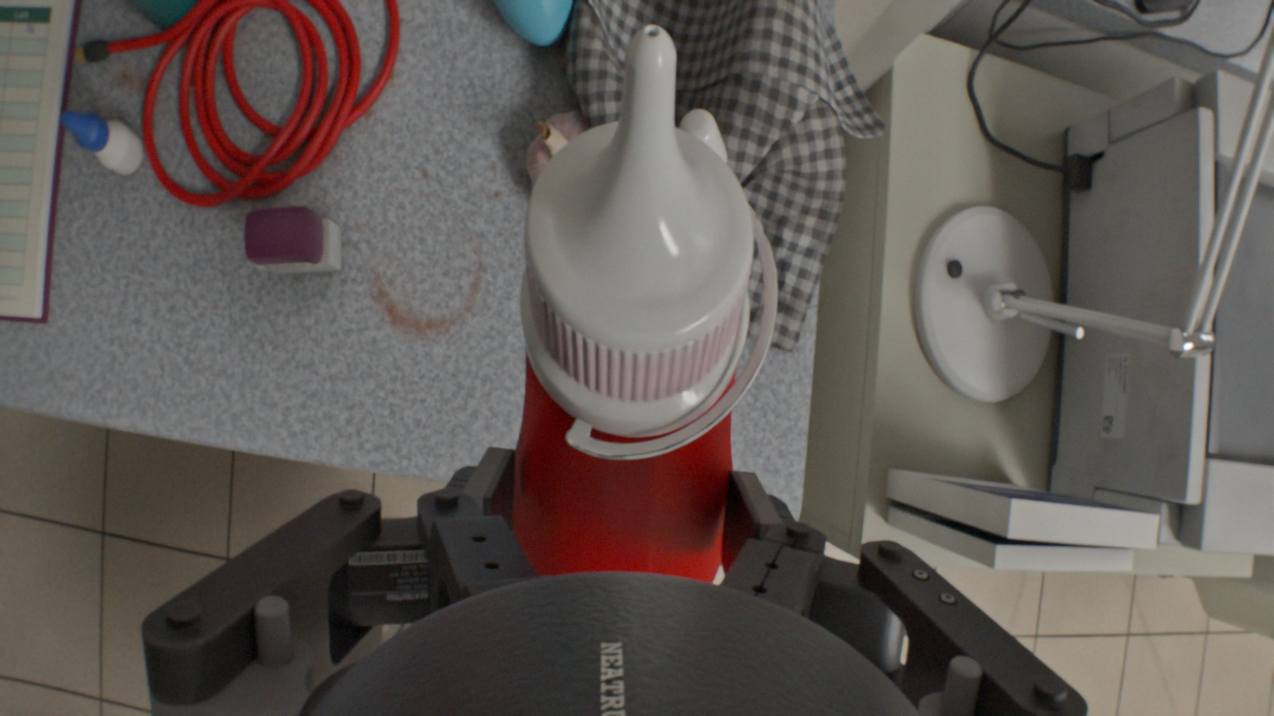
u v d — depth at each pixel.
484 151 0.458
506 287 0.459
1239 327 0.556
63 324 0.421
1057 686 0.090
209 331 0.434
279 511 1.307
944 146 0.711
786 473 0.480
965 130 0.715
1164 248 0.570
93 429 1.258
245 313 0.438
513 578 0.101
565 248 0.117
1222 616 1.204
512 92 0.461
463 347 0.455
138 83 0.429
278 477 1.308
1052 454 0.714
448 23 0.456
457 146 0.456
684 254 0.115
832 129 0.427
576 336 0.116
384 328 0.449
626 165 0.107
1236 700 1.579
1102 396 0.643
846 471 0.751
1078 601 1.512
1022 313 0.643
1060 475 0.697
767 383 0.479
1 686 1.220
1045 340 0.704
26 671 1.228
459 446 0.454
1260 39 0.725
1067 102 0.733
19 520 1.233
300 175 0.438
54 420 1.247
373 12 0.450
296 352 0.442
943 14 0.812
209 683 0.084
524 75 0.462
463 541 0.110
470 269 0.456
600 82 0.412
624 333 0.113
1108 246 0.647
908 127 0.707
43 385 0.418
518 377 0.459
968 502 0.548
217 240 0.436
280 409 0.440
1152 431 0.571
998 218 0.699
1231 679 1.576
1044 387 0.723
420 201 0.453
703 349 0.121
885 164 0.712
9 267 0.405
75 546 1.249
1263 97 0.359
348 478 1.325
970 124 0.716
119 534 1.262
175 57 0.432
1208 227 0.529
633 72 0.096
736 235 0.121
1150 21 0.707
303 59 0.437
